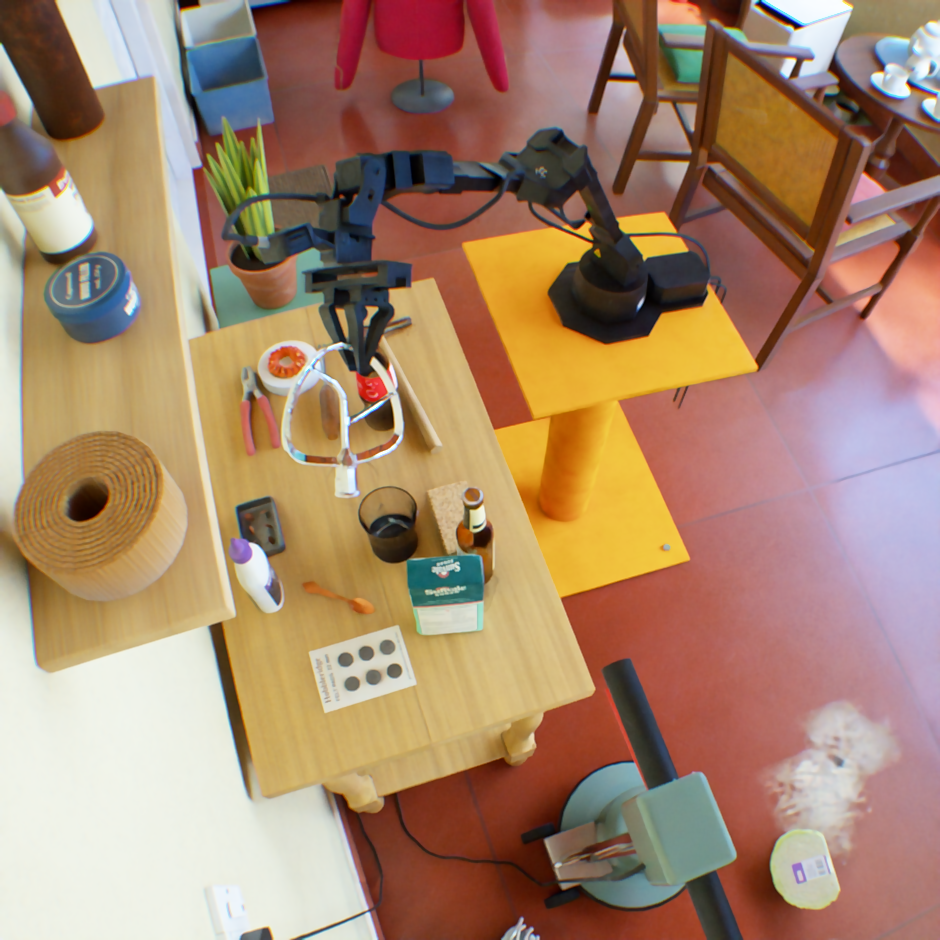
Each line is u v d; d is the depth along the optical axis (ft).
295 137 8.401
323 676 3.256
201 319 5.503
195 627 1.672
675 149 8.876
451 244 7.822
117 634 1.598
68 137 2.227
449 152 8.460
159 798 2.069
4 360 1.752
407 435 3.770
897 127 7.738
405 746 3.177
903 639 6.487
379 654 3.318
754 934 5.415
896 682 6.320
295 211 7.832
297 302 5.614
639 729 2.250
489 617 3.437
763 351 7.279
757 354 7.380
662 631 6.308
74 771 1.587
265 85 7.987
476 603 3.077
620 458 6.880
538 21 9.935
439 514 3.508
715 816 2.134
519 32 9.755
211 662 3.181
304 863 3.705
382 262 2.282
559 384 4.062
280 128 8.460
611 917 5.390
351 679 3.252
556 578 6.361
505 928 5.295
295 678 3.244
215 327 6.220
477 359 7.226
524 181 2.868
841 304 7.239
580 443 5.414
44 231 1.871
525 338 4.168
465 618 3.212
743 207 6.755
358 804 4.800
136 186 2.158
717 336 4.312
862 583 6.666
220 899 2.194
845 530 6.866
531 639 3.414
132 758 1.965
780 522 6.827
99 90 2.360
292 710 3.188
